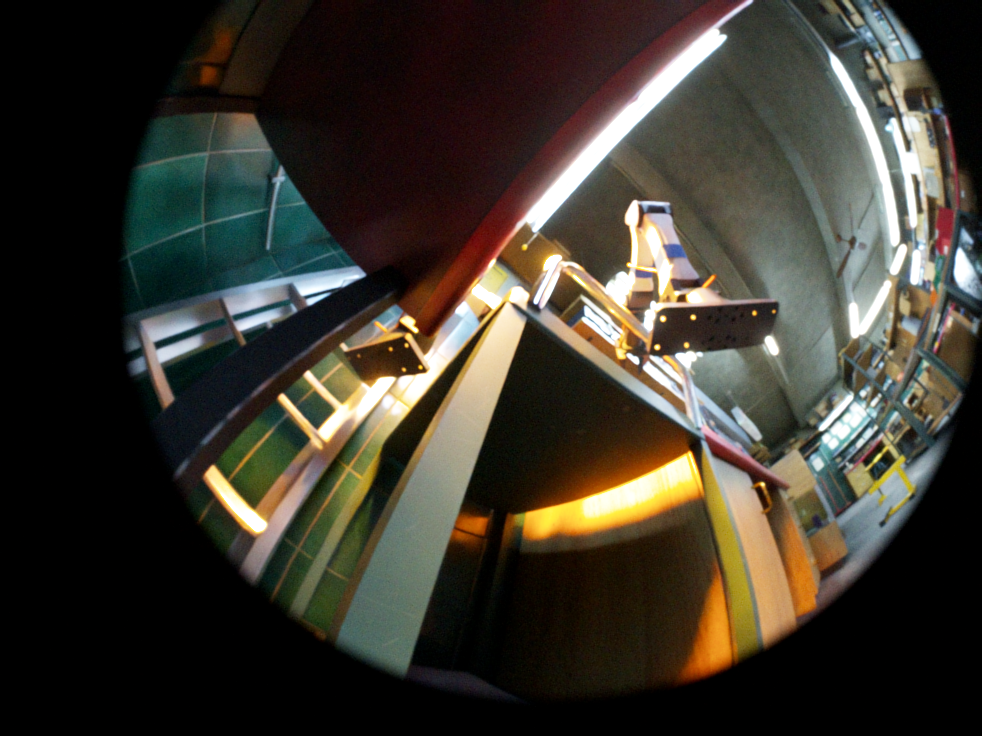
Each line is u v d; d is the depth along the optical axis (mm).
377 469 350
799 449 2800
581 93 176
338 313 152
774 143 1856
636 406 272
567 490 371
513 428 304
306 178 216
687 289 357
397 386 606
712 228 2312
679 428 285
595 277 2615
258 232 379
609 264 2555
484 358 157
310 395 370
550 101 180
